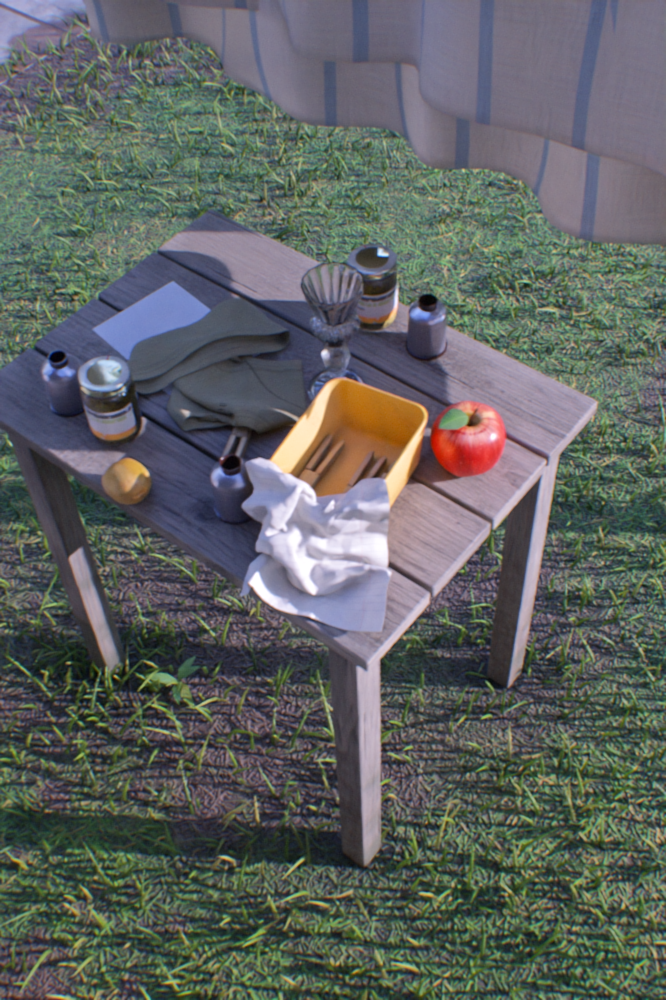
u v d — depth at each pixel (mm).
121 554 2040
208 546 1269
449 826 1714
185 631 1938
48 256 2535
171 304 1506
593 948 1597
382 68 1422
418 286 2427
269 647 1913
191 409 1381
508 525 1556
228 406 1350
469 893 1652
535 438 1343
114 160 2704
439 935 1618
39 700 1870
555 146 1306
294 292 1511
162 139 2780
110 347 1463
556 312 2338
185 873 1687
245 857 1698
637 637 1891
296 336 1461
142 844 1716
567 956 1571
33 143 2794
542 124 1235
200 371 1404
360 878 1672
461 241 2508
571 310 2338
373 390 1298
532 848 1688
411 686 1858
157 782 1776
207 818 1737
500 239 2507
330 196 2620
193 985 1590
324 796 1751
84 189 2675
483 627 1919
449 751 1787
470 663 1879
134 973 1603
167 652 1886
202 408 1388
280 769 1781
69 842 1722
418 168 2670
